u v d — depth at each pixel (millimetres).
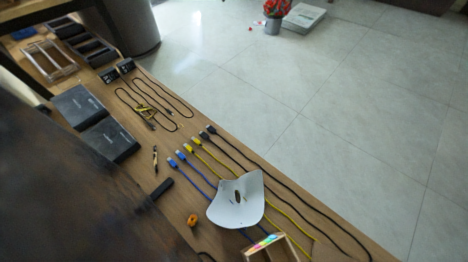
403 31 2014
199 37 1969
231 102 1440
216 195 512
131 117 678
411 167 1136
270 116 1361
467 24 2101
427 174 1111
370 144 1226
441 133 1274
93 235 128
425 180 1091
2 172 106
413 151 1197
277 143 1232
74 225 120
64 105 658
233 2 2452
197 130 644
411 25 2082
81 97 680
